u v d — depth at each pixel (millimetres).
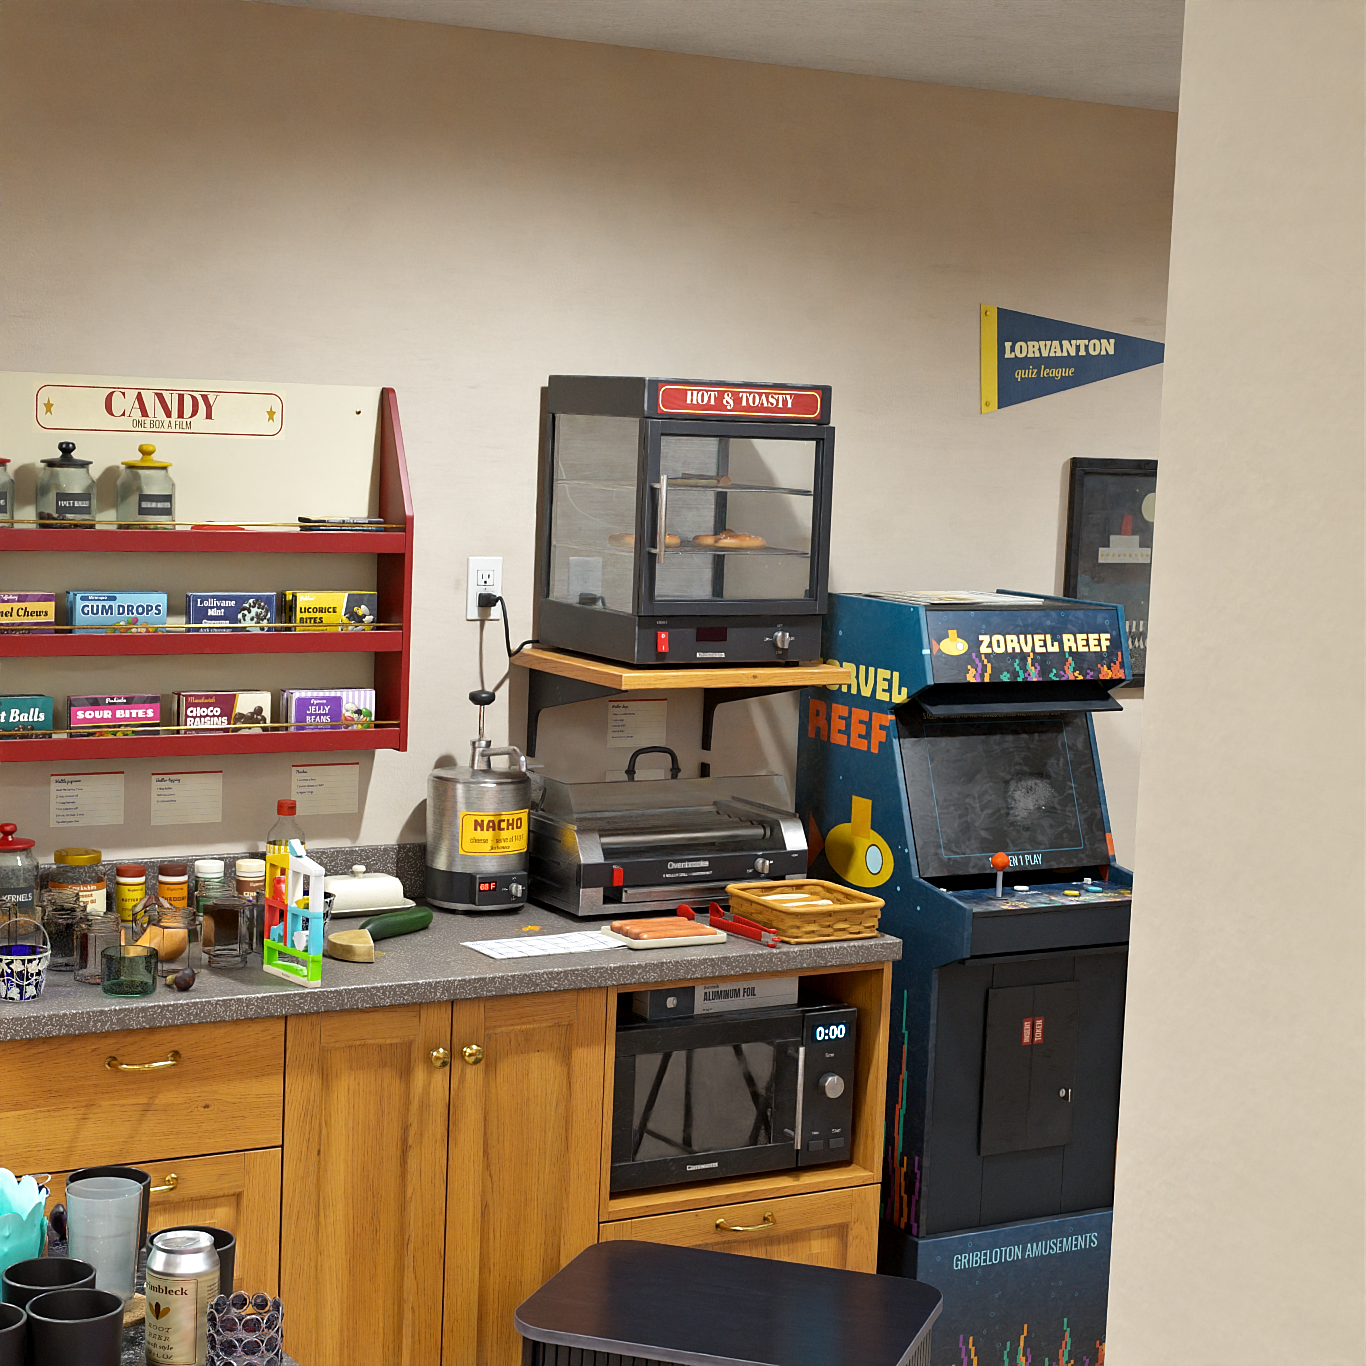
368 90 4499
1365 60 804
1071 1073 4898
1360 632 810
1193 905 879
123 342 4329
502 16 4432
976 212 5180
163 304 4356
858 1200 4560
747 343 4944
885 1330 3899
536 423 4736
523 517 4744
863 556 5135
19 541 4149
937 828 4800
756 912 4509
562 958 4247
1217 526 865
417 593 4653
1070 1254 4922
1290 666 837
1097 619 4924
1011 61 4736
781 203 4947
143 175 4314
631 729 4908
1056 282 5301
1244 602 855
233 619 4377
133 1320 2504
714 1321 3908
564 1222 4264
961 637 4755
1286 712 839
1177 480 882
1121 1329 916
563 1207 4262
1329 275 819
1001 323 5238
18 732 4185
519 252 4680
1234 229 855
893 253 5090
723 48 4719
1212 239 864
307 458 4507
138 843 4440
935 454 5195
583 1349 3855
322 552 4416
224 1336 2486
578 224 4734
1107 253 5359
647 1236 4345
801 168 4961
